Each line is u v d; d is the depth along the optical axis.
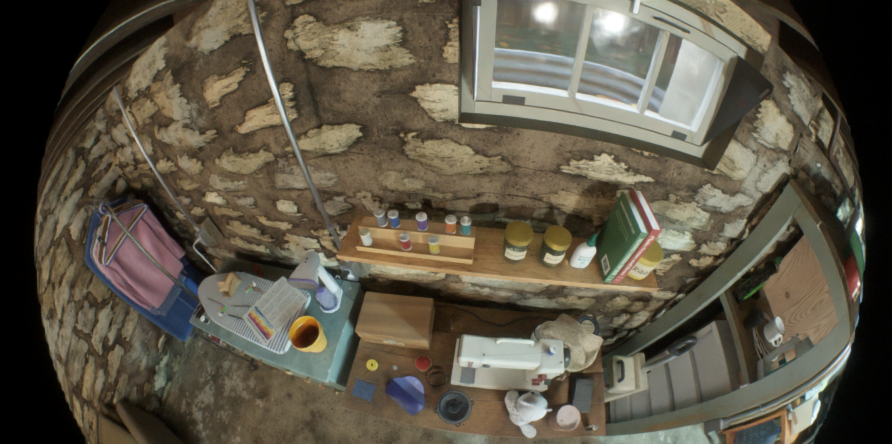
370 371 0.989
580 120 0.614
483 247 0.740
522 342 0.785
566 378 0.950
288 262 1.287
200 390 1.373
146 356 1.121
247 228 1.081
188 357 1.536
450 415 0.841
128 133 0.628
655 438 1.196
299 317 0.912
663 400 0.948
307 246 1.120
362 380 0.962
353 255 0.725
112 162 0.803
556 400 0.894
